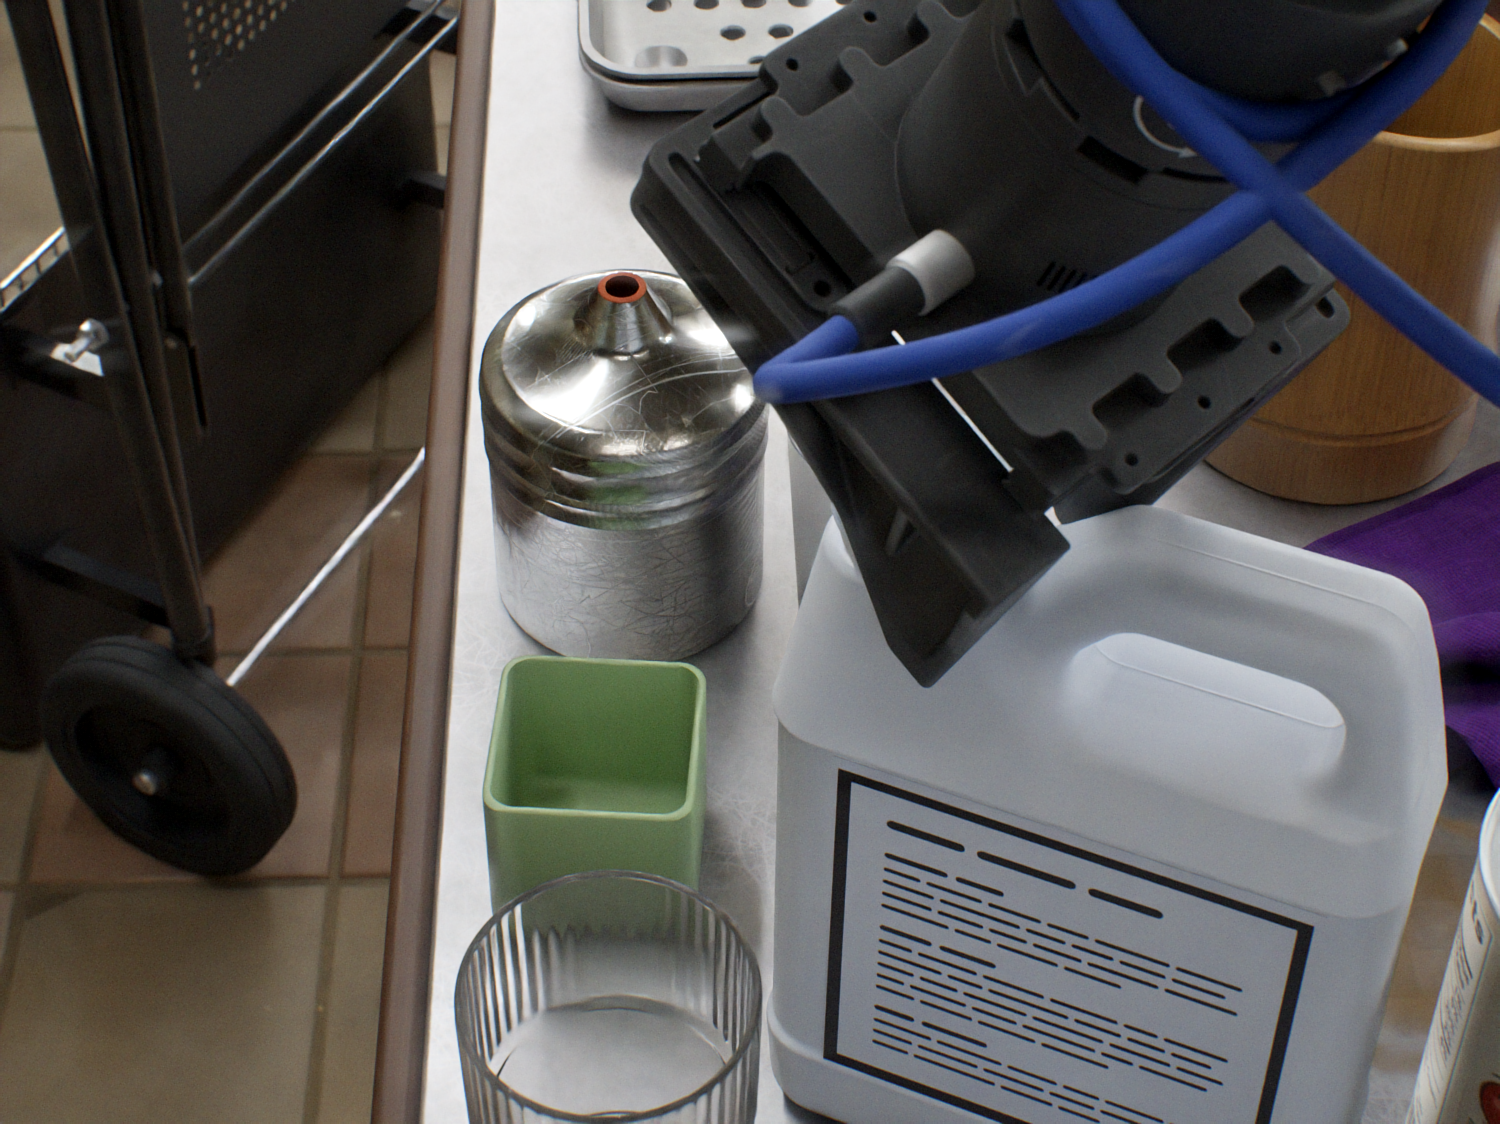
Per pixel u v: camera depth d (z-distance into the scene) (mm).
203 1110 1794
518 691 764
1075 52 460
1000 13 481
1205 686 604
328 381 2195
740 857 775
